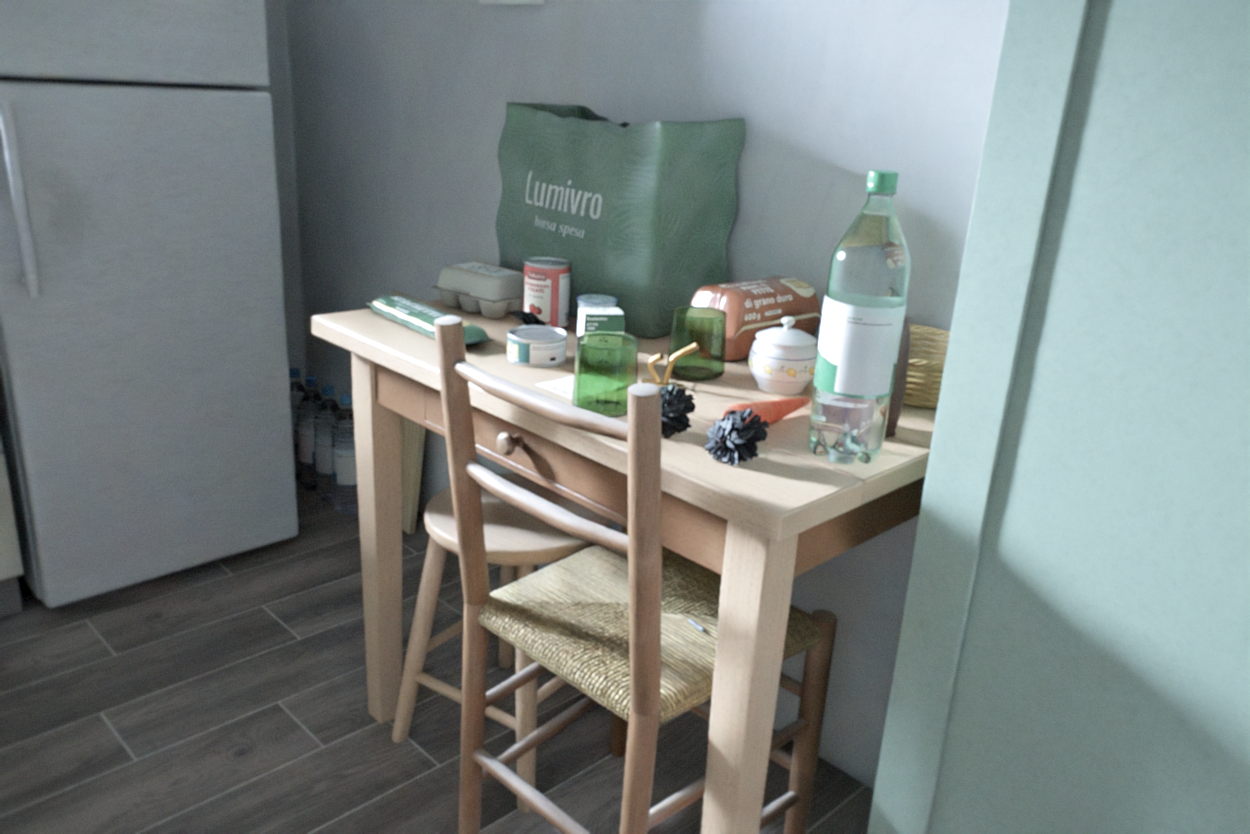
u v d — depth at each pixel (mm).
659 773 1759
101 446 2058
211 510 2265
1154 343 891
